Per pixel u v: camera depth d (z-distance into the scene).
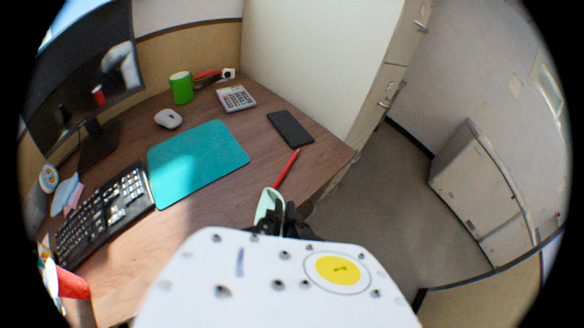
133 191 0.218
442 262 0.869
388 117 2.096
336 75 0.393
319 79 0.438
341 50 0.341
